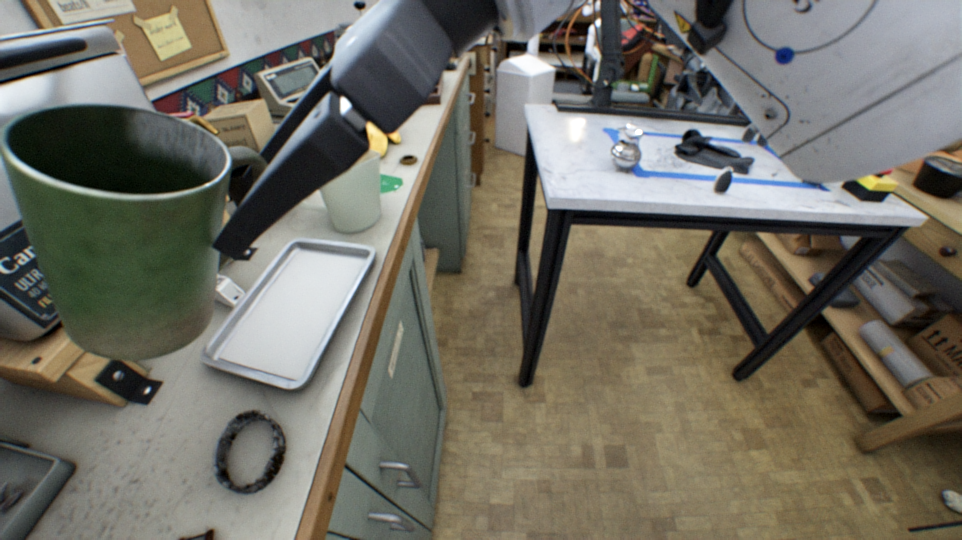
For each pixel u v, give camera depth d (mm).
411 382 600
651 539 812
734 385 1144
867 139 104
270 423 247
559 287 1558
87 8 430
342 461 262
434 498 821
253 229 153
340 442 260
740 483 895
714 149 802
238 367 286
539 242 1797
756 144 864
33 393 269
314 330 333
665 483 920
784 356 1217
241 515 209
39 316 205
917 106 89
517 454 1020
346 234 457
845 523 778
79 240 106
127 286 127
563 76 3445
